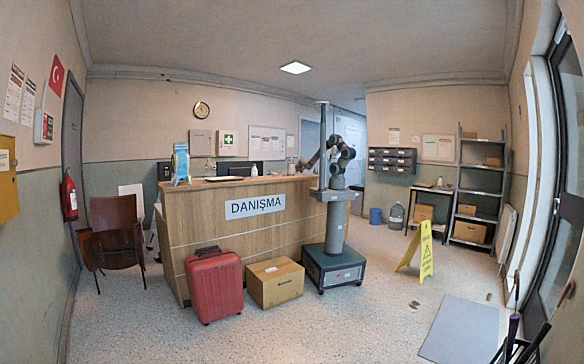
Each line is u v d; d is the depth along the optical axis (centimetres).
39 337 47.2
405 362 90.0
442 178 287.1
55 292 89.8
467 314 113.0
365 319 138.1
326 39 227.3
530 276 85.4
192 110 344.4
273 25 201.0
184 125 339.8
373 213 365.1
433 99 281.0
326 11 168.2
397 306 147.3
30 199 78.8
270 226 191.2
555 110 61.6
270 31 214.5
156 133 311.3
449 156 273.4
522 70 97.7
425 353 91.6
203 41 228.4
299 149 515.3
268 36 226.6
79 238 125.1
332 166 184.7
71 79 145.1
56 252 111.7
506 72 161.3
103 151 259.7
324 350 112.0
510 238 141.0
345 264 173.8
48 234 102.2
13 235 53.0
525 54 77.8
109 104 253.5
